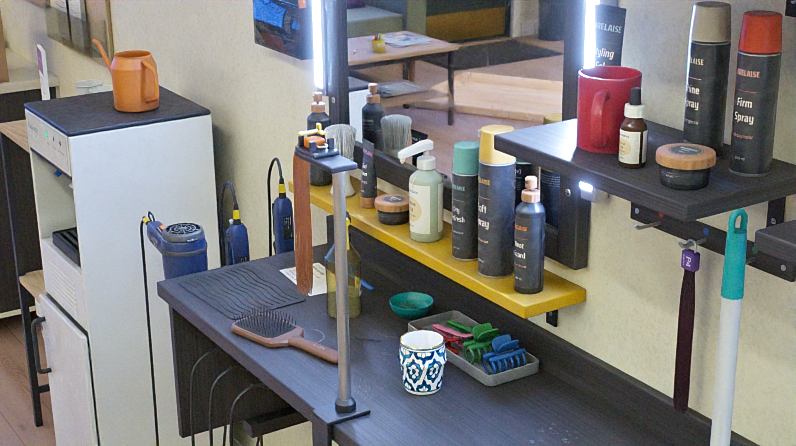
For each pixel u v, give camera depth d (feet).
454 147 6.699
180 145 9.524
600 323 6.439
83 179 9.182
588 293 6.476
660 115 5.781
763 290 5.449
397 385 6.661
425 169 7.029
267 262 8.369
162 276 9.747
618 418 6.291
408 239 7.182
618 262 6.229
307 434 9.741
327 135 7.787
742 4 5.245
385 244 8.097
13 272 13.720
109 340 9.653
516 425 6.237
